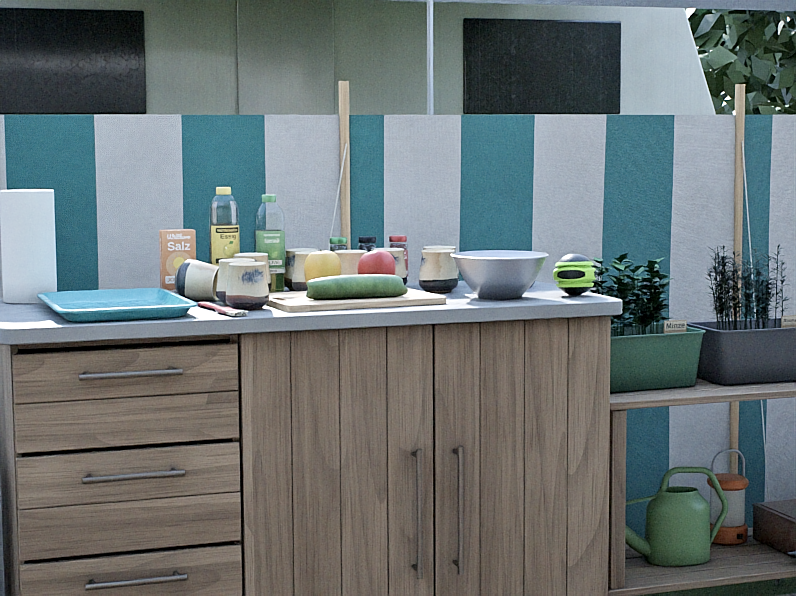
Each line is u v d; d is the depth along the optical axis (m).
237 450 2.776
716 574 3.324
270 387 2.784
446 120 3.620
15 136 3.290
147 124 3.380
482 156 3.663
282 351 2.785
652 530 3.394
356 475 2.858
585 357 2.993
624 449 3.191
